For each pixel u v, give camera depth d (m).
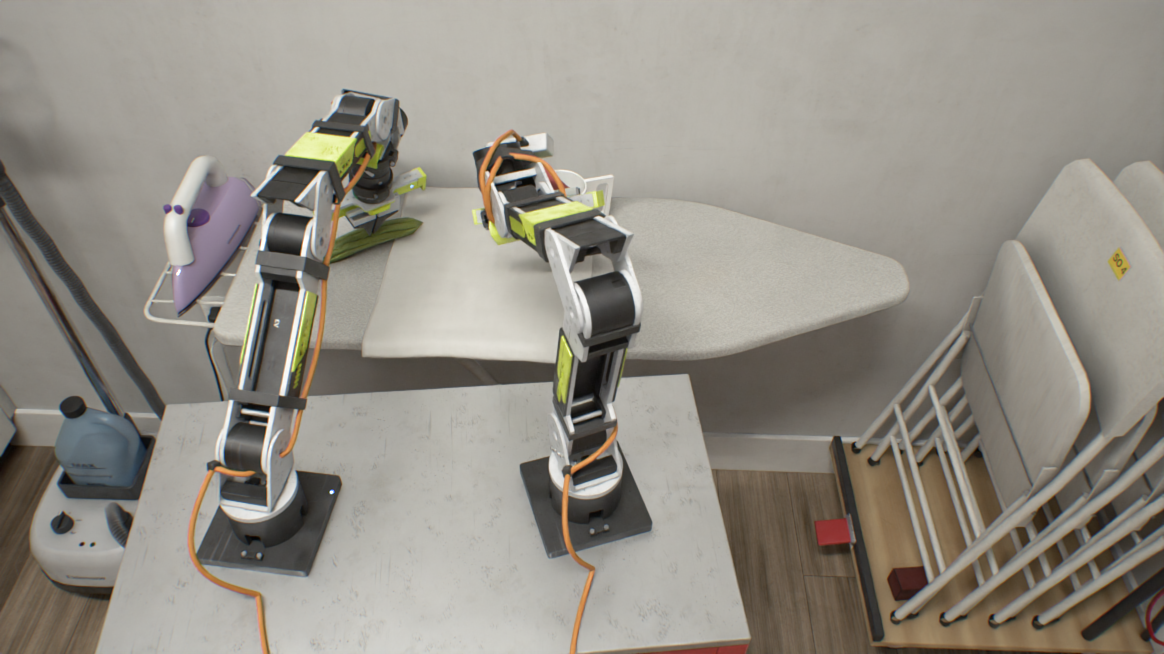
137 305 1.888
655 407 1.290
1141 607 1.870
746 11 1.375
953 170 1.582
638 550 1.128
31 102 1.527
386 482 1.190
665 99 1.492
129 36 1.432
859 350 1.934
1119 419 1.306
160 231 1.734
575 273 1.461
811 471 2.248
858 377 2.000
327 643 1.035
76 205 1.692
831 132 1.531
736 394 2.054
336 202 1.112
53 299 1.676
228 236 1.473
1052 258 1.536
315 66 1.463
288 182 1.061
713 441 2.166
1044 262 1.556
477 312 1.393
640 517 1.145
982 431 1.717
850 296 1.439
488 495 1.180
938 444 1.997
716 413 2.108
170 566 1.098
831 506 2.186
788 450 2.185
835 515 2.168
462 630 1.050
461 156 1.587
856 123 1.516
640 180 1.615
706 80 1.464
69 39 1.438
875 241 1.707
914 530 1.848
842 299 1.434
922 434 2.147
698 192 1.632
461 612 1.065
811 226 1.684
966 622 1.835
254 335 1.072
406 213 1.557
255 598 1.072
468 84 1.480
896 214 1.658
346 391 2.083
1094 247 1.437
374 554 1.116
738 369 1.990
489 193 1.061
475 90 1.488
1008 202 1.631
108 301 1.881
